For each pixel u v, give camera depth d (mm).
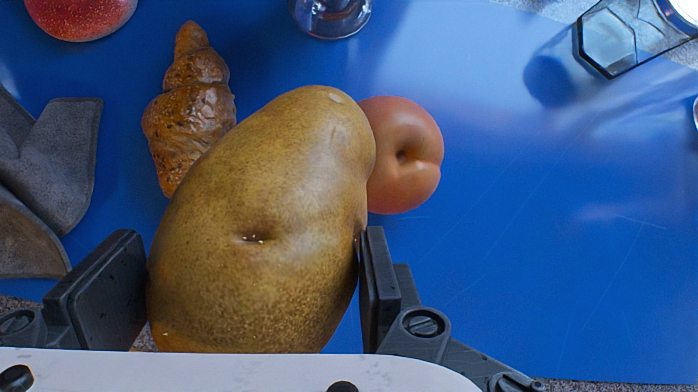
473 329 298
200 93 247
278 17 303
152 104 246
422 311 86
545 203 315
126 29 289
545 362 303
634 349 313
